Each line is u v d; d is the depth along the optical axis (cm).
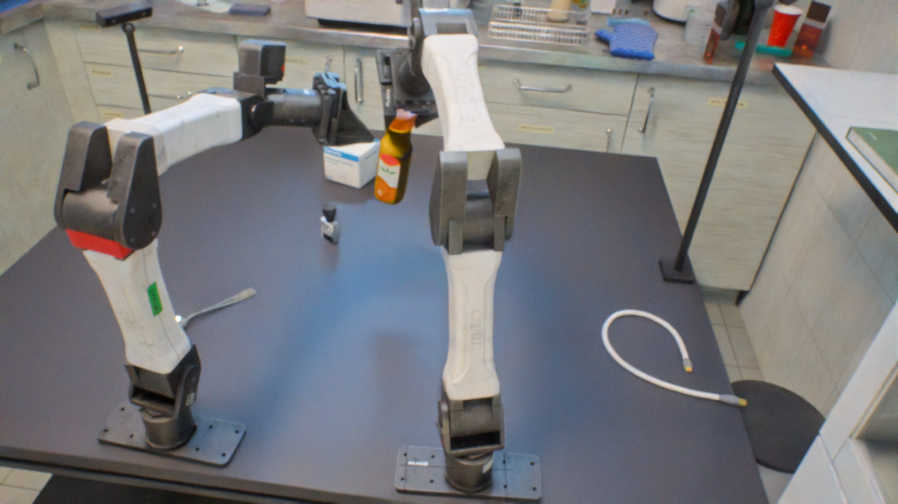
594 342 113.0
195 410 96.8
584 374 106.6
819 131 110.5
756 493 89.7
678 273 128.8
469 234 74.1
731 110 109.2
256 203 144.8
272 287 121.1
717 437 97.3
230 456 89.3
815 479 86.9
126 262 71.4
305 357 106.8
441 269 128.1
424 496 86.8
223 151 164.1
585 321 117.4
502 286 124.6
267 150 165.7
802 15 210.8
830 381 166.5
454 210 71.7
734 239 213.0
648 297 124.0
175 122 75.4
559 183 158.9
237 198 146.1
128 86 213.0
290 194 148.6
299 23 192.8
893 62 155.7
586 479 90.2
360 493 86.7
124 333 80.4
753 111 188.0
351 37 189.0
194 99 83.1
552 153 172.0
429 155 167.7
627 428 97.9
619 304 121.9
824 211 180.5
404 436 94.7
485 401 82.4
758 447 138.4
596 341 113.3
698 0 205.3
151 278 76.9
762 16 100.1
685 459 93.8
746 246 213.8
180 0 206.3
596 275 128.9
